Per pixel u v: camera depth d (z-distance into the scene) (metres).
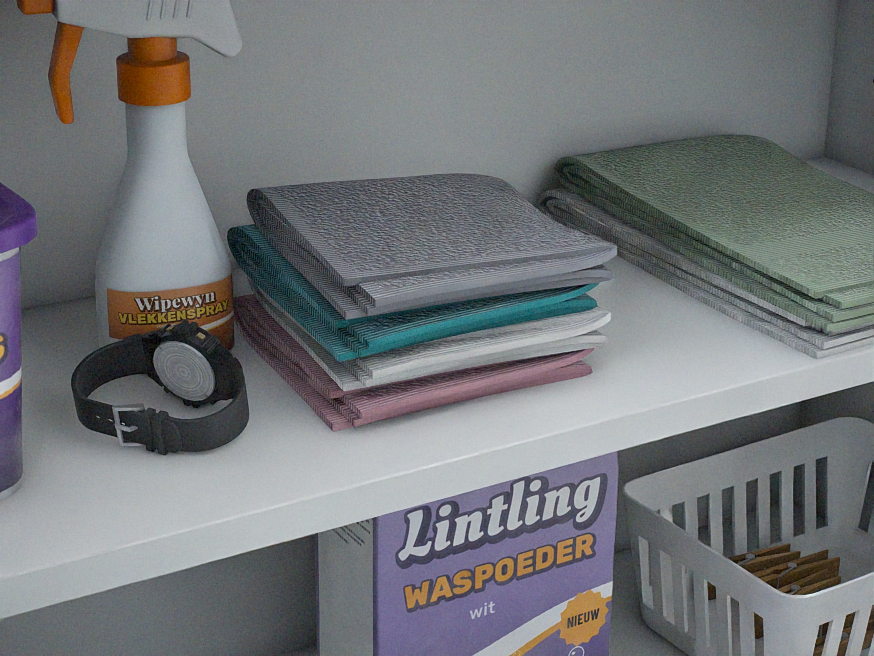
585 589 1.005
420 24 1.015
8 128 0.912
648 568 1.149
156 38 0.827
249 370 0.879
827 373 0.898
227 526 0.745
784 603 1.008
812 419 1.266
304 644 1.119
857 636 1.048
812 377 0.893
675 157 1.081
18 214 0.723
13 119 0.912
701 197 1.023
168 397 0.850
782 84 1.167
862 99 1.166
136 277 0.853
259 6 0.961
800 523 1.267
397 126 1.029
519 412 0.839
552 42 1.064
